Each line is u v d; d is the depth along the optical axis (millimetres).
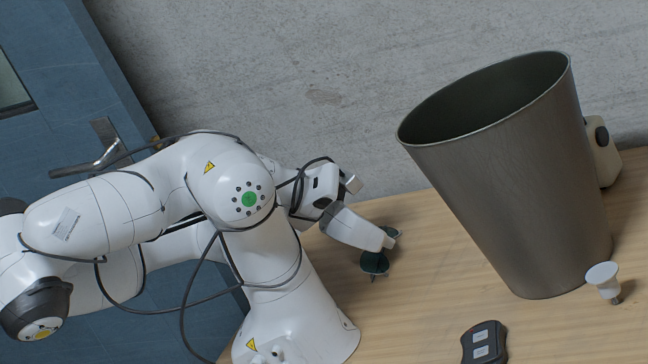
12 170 3012
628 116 2657
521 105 2450
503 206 2324
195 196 2391
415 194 2886
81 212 2333
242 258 2441
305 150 2970
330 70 2844
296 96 2907
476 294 2507
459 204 2355
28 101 2938
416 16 2709
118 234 2354
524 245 2356
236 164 2334
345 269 2771
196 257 2714
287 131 2961
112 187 2356
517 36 2654
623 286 2341
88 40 2763
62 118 2884
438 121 2446
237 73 2930
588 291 2371
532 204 2321
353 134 2905
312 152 2966
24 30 2800
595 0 2560
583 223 2359
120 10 2954
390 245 2732
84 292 2492
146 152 2851
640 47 2576
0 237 2393
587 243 2372
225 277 2962
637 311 2272
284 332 2488
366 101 2851
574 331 2302
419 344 2462
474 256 2608
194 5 2880
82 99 2839
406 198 2889
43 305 2354
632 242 2428
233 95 2963
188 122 3044
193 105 3015
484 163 2289
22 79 2869
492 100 2454
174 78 2996
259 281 2461
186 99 3013
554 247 2355
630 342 2219
